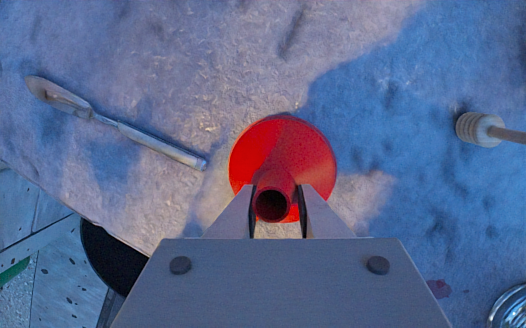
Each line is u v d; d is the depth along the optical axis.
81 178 0.228
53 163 0.230
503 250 0.192
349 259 0.077
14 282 1.018
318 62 0.184
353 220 0.203
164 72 0.200
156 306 0.064
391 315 0.059
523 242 0.188
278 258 0.079
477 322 0.209
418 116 0.182
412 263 0.074
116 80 0.205
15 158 0.236
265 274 0.073
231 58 0.192
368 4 0.172
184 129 0.206
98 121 0.215
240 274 0.073
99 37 0.201
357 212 0.202
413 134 0.186
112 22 0.197
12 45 0.213
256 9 0.182
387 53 0.177
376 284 0.068
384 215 0.200
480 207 0.189
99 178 0.226
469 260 0.198
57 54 0.208
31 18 0.206
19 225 0.391
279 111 0.195
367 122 0.187
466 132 0.167
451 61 0.172
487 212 0.190
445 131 0.182
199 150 0.208
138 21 0.194
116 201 0.229
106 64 0.204
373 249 0.080
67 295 0.977
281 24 0.182
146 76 0.202
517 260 0.191
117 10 0.195
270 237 0.215
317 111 0.191
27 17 0.206
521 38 0.161
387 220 0.200
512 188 0.182
